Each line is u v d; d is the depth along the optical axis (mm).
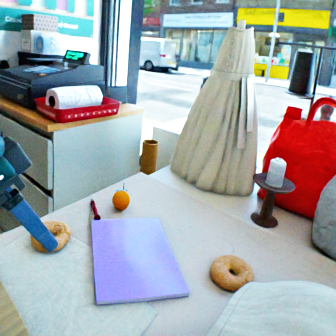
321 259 565
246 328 318
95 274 489
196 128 929
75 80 1107
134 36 2208
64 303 432
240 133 853
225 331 328
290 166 791
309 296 317
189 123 984
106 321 405
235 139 872
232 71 855
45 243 321
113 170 1136
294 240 671
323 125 757
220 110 862
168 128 1342
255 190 935
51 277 485
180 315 426
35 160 943
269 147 856
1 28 1430
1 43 1452
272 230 715
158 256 551
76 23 1772
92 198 745
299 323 286
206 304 449
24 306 416
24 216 288
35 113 967
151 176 978
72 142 937
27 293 441
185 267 539
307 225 736
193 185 938
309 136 770
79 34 1808
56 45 1408
